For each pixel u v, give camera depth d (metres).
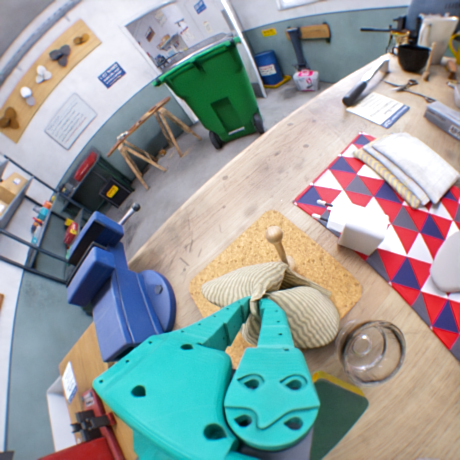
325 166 0.237
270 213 0.242
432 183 0.130
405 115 0.195
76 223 1.700
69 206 2.113
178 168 2.156
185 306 0.238
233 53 0.946
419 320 0.102
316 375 0.124
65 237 1.567
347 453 0.065
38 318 0.790
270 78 2.154
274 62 1.898
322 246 0.194
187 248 0.284
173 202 1.863
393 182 0.165
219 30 1.341
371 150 0.194
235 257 0.236
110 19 0.865
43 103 1.089
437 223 0.123
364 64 1.087
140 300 0.222
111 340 0.155
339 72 1.468
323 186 0.223
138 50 1.401
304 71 1.778
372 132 0.220
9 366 0.358
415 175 0.142
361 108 0.249
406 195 0.151
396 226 0.154
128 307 0.192
